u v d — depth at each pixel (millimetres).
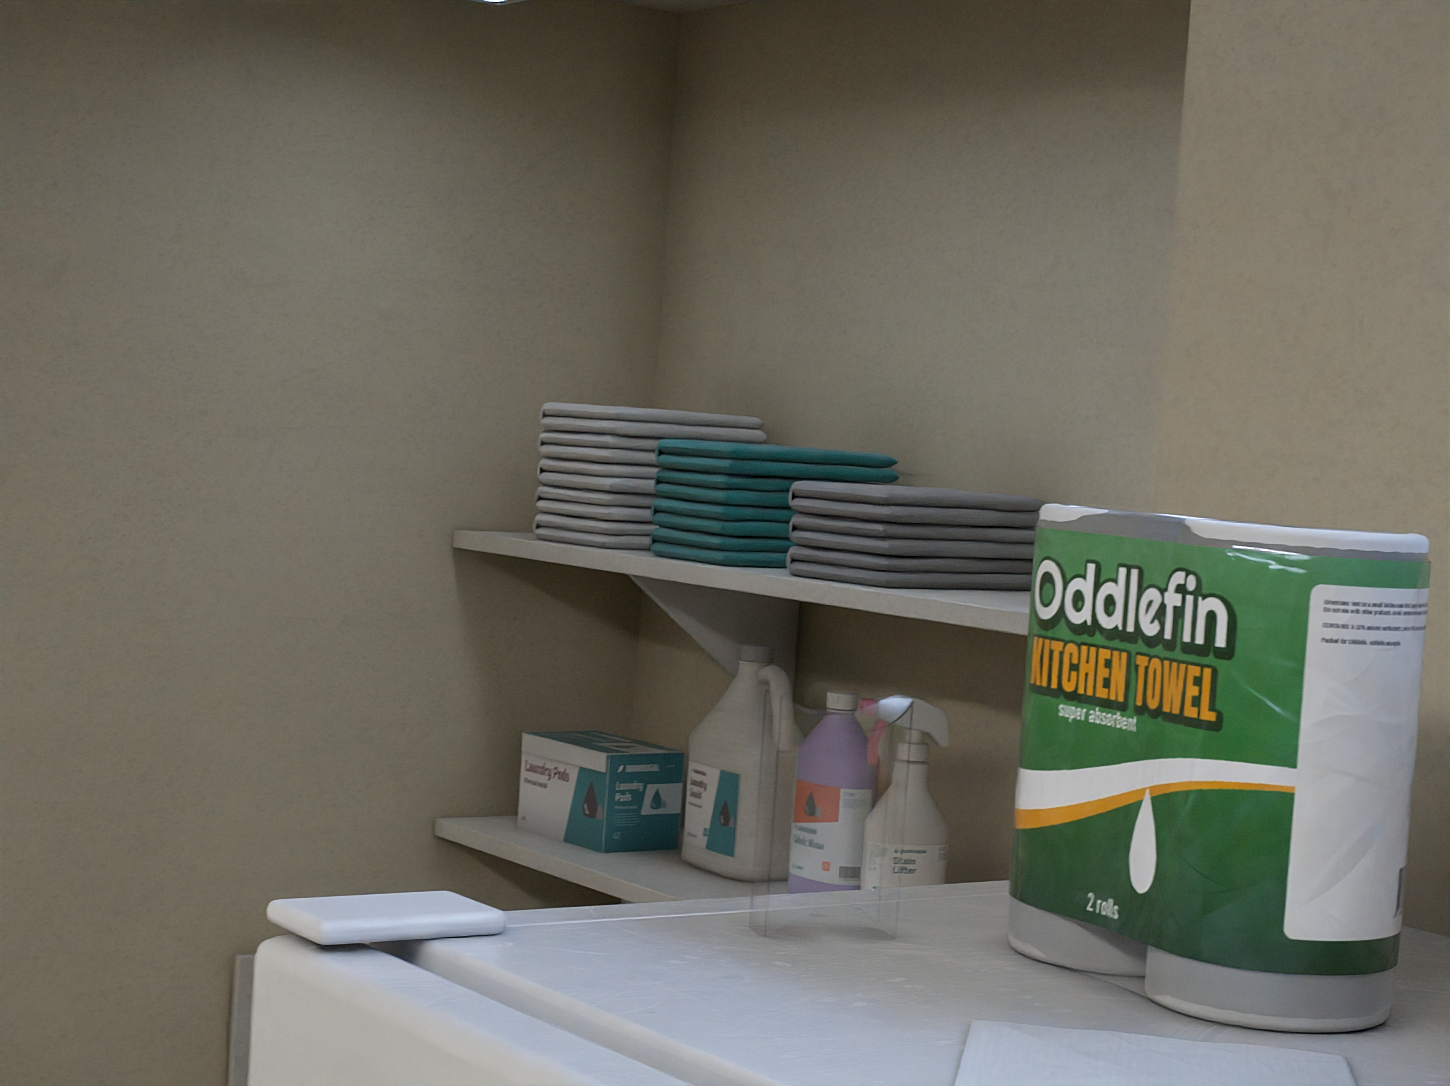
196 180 3071
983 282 2939
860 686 3099
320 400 3188
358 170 3194
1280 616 1141
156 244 3048
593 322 3409
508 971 1171
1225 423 1613
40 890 3026
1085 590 1248
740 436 3179
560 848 3151
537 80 3332
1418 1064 1105
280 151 3131
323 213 3171
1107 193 2779
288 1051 1197
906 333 3048
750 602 3151
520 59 3315
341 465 3212
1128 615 1219
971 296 2956
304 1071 1183
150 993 3116
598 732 3333
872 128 3111
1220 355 1618
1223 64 1622
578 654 3436
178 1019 3140
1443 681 1470
